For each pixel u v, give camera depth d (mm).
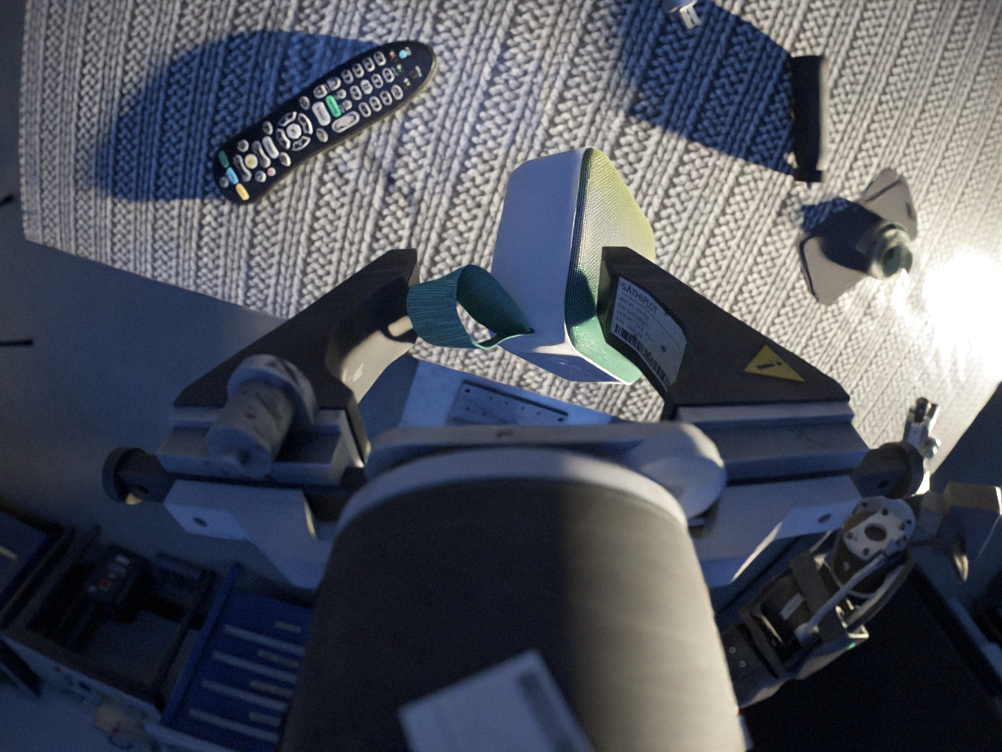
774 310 415
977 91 285
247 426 63
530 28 297
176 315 1185
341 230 375
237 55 294
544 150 346
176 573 1746
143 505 1603
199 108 313
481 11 290
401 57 287
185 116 315
